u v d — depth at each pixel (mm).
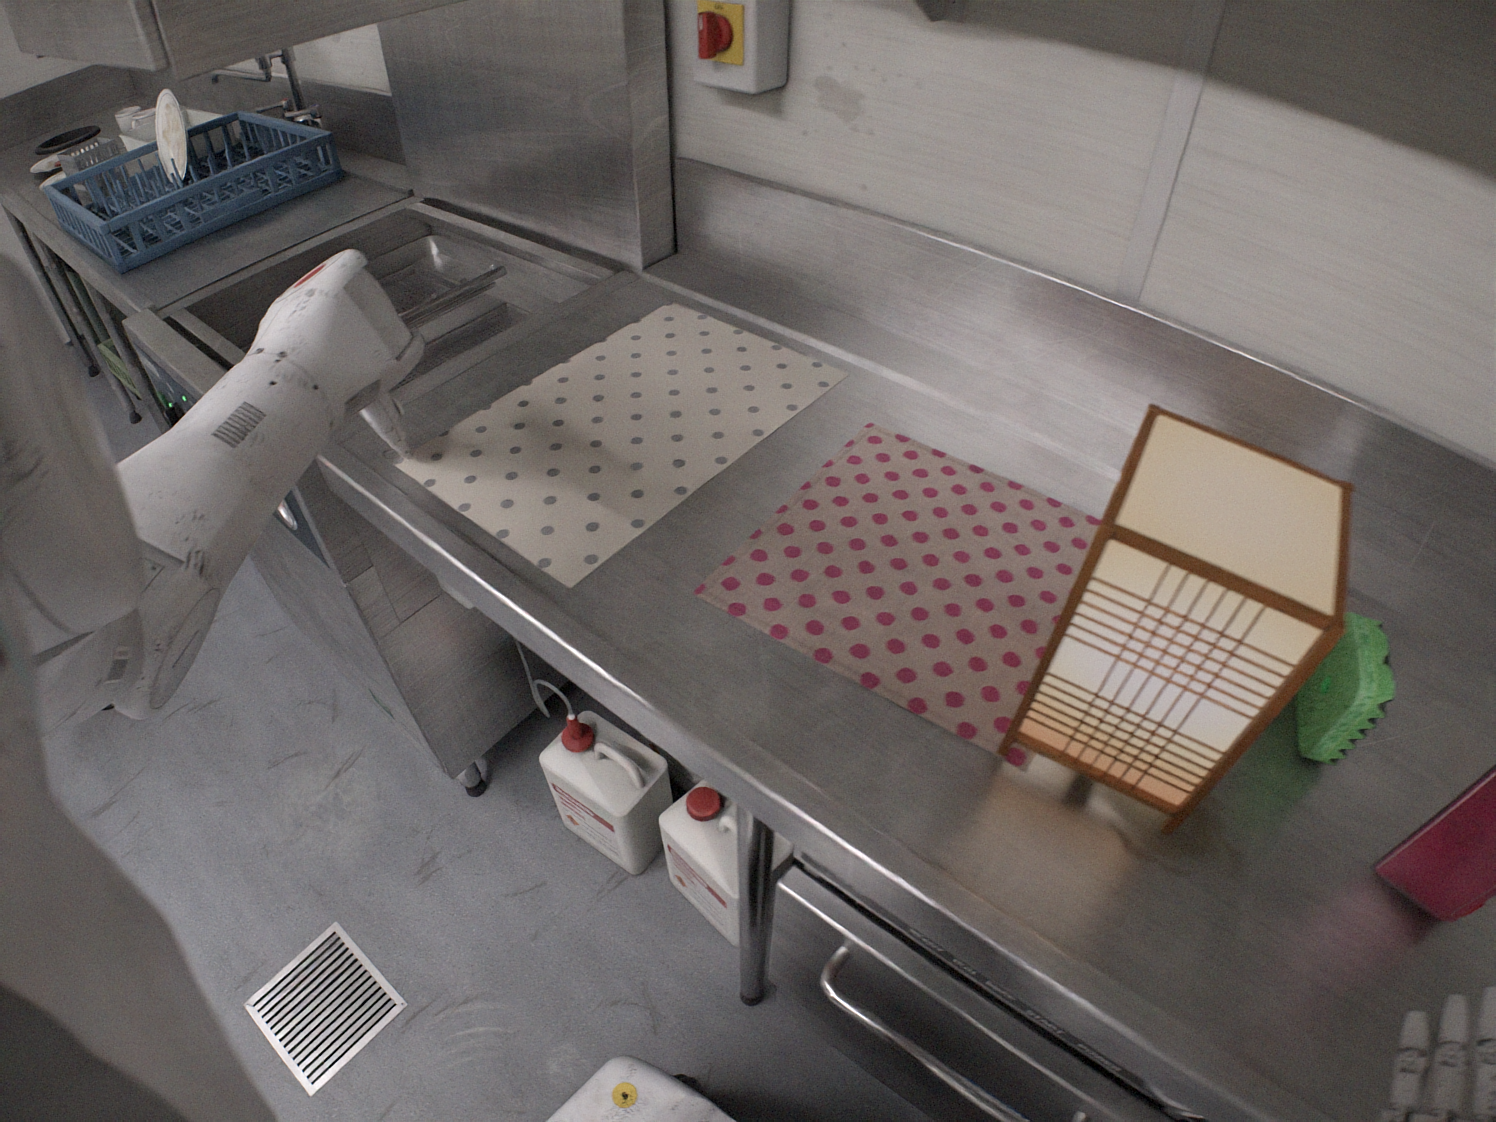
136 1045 67
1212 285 770
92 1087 59
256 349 488
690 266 1178
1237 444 509
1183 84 669
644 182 1090
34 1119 56
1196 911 541
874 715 660
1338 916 531
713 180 1082
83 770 1526
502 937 1349
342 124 1594
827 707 665
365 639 1137
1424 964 499
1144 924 536
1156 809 572
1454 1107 301
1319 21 564
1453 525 711
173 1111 68
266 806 1499
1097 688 540
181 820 1465
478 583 744
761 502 835
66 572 143
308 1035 1320
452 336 1281
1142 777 561
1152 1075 485
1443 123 546
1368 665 562
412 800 1526
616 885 1423
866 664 694
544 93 1076
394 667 1152
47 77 2068
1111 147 753
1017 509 831
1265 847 573
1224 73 642
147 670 340
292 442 467
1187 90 670
